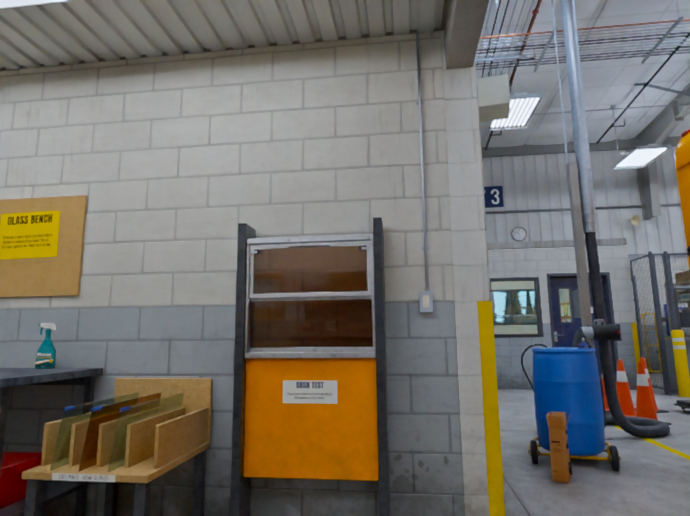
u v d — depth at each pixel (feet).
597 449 12.503
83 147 10.482
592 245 16.717
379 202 9.384
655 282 27.395
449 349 8.752
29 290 10.007
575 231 16.922
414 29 9.875
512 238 43.668
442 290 8.950
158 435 7.218
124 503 9.083
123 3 9.021
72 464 7.333
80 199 10.200
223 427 9.071
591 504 9.686
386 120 9.644
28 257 10.135
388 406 8.731
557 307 30.880
